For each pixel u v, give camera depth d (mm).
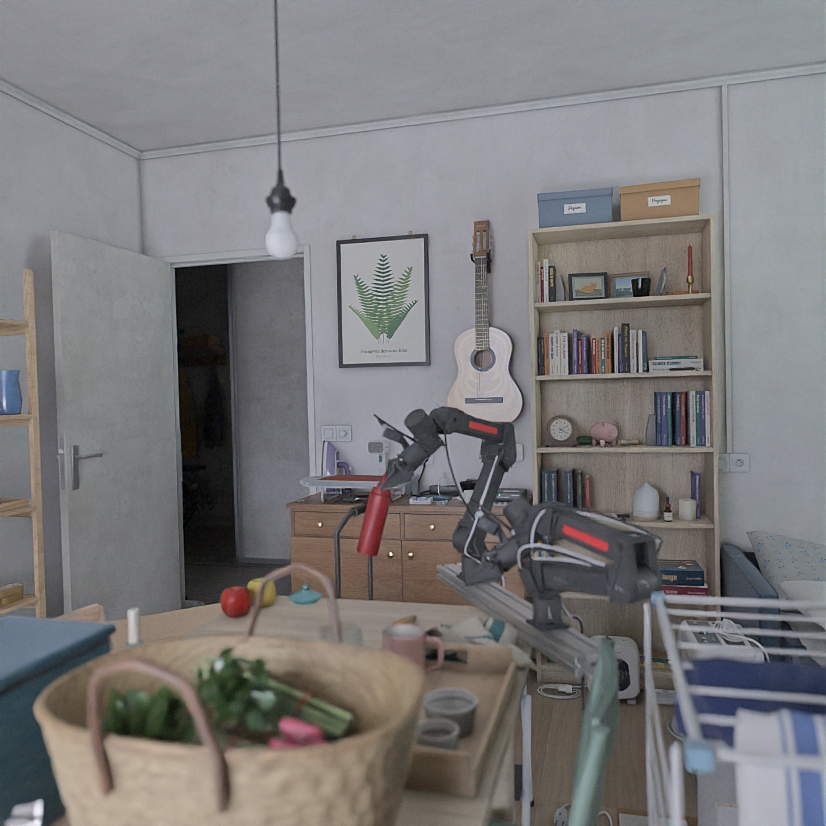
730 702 904
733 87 3137
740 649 991
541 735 2661
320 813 696
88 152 3537
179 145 3815
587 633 3346
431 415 1806
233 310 5502
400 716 745
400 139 3538
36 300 3195
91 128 3517
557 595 1537
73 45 2723
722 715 906
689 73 3094
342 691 954
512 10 2550
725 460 3183
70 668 953
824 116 3048
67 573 3119
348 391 3650
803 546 2941
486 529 1569
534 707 2900
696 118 3180
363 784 712
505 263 3421
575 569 1428
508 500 3146
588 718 1321
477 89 3204
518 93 3258
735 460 3186
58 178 3338
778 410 3129
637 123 3246
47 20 2541
